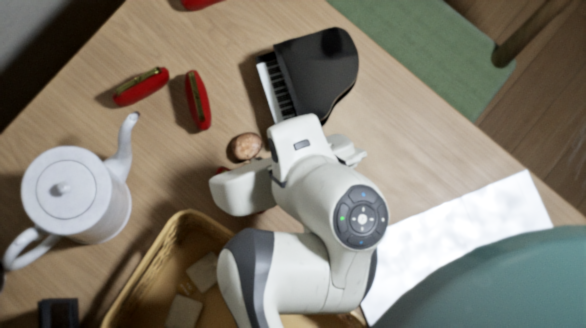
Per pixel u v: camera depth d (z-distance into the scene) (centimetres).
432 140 135.4
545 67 212.0
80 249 130.8
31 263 130.2
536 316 44.6
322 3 138.2
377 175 134.2
